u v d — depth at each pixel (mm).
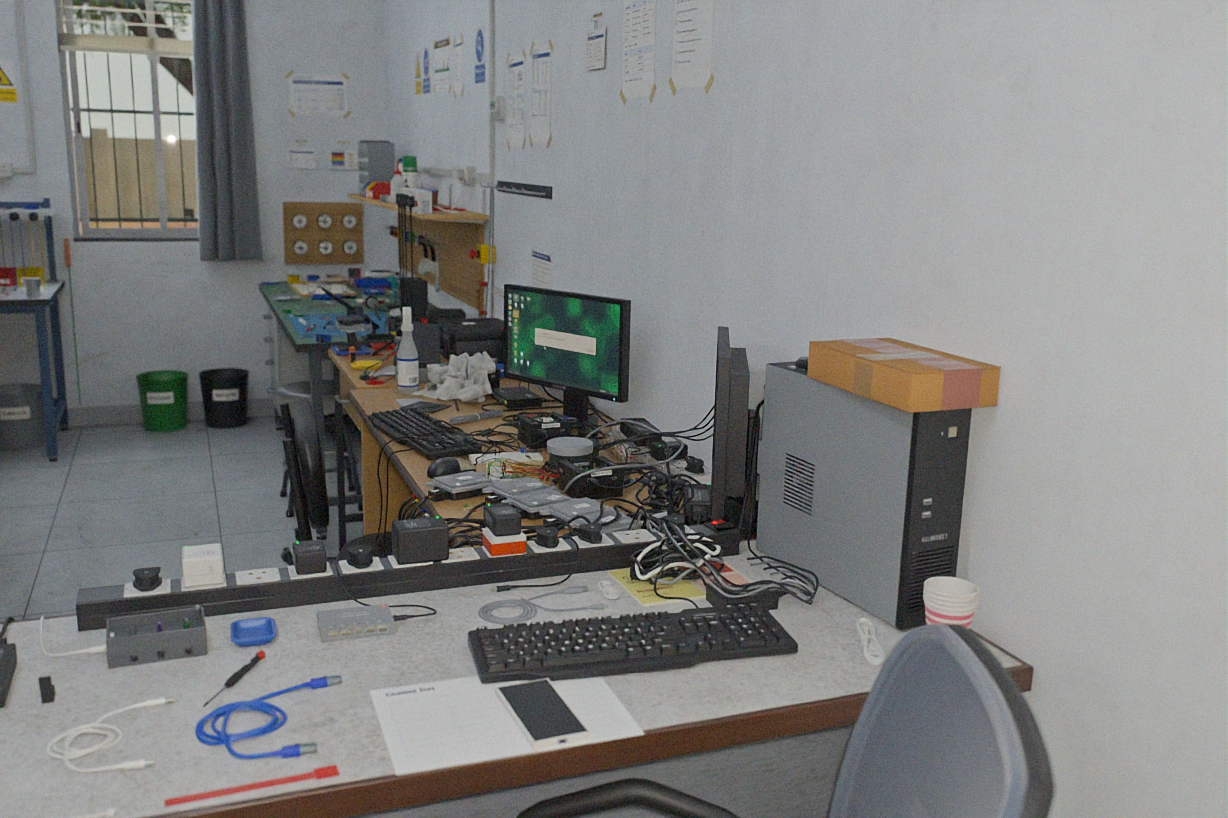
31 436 5397
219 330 6018
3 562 3948
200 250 5792
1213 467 1294
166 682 1455
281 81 5868
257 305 6061
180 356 5974
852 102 1934
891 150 1837
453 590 1784
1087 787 1508
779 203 2186
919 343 1796
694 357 2589
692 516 2167
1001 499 1635
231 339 6050
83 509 4536
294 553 1714
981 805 964
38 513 4474
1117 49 1390
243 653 1544
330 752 1297
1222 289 1270
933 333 1761
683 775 1704
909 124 1788
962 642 1150
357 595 1735
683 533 1823
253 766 1264
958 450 1644
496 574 1813
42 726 1339
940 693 1187
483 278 4331
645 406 2881
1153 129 1346
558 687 1468
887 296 1870
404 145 5654
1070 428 1500
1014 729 977
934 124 1730
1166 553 1364
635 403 2944
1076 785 1527
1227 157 1255
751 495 2056
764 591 1760
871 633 1643
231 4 5572
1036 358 1552
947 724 1153
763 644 1575
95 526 4340
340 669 1504
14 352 5683
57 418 5348
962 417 1634
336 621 1607
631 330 2942
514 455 2633
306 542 1746
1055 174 1499
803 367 1871
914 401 1568
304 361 5417
